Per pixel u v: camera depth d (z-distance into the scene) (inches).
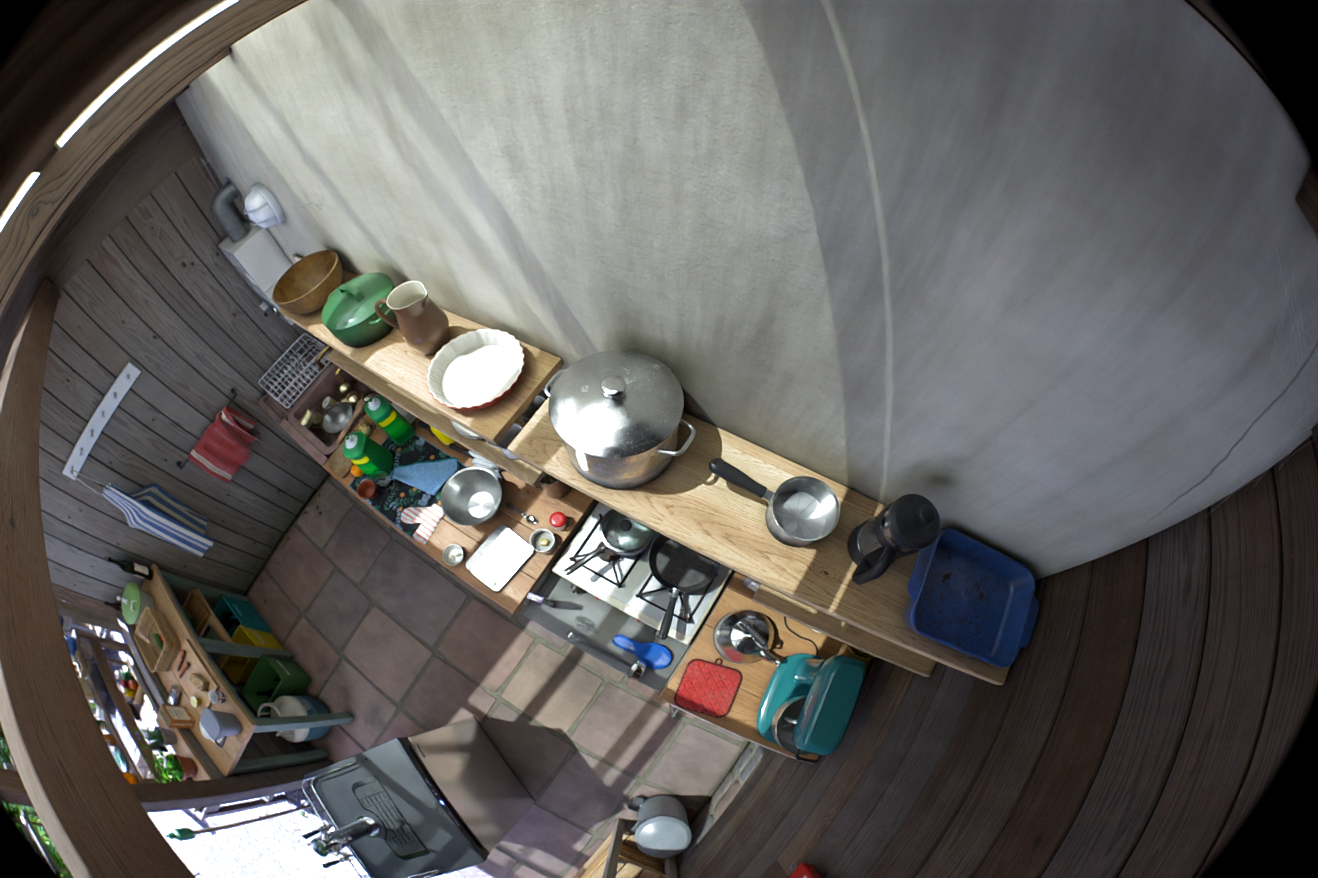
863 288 18.70
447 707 79.97
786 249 19.38
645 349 33.02
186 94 28.02
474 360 41.18
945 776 22.81
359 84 20.70
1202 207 4.59
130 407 49.75
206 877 37.15
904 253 15.91
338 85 21.27
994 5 5.38
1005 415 18.90
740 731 48.46
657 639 58.93
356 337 41.57
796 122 13.65
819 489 31.76
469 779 55.90
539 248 28.90
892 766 30.62
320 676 81.87
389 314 41.28
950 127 10.31
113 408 45.64
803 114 13.20
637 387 29.96
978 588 28.24
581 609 61.51
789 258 19.73
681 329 28.86
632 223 22.99
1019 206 10.90
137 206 35.86
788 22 10.06
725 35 11.60
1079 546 21.49
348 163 29.76
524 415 51.88
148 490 57.29
